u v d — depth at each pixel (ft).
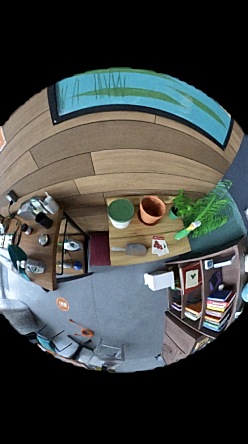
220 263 1.206
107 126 0.750
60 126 0.570
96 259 3.136
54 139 0.707
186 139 0.812
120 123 0.725
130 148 1.080
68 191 1.685
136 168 1.414
